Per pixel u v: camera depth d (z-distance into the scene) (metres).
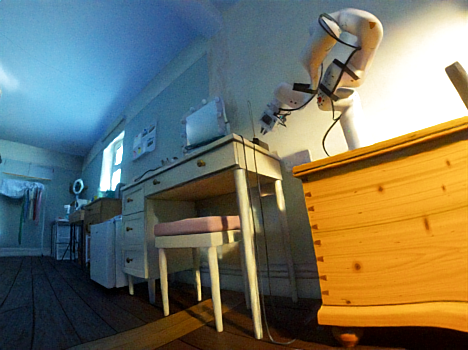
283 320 0.671
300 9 1.184
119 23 1.662
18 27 1.357
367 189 0.479
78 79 2.226
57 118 2.883
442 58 0.646
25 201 2.919
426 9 0.694
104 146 3.301
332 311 0.458
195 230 0.763
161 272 0.857
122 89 2.587
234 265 1.145
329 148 0.936
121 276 1.208
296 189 1.007
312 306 0.749
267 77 1.261
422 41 0.704
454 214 0.340
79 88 2.381
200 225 0.750
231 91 1.454
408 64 0.745
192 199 1.314
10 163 3.040
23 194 2.979
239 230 0.893
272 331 0.599
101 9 1.467
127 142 2.609
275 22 1.305
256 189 1.106
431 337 0.358
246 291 0.844
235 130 1.354
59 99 2.477
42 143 3.532
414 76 0.725
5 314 0.662
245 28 1.499
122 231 1.229
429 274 0.348
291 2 1.244
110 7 1.476
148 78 2.479
